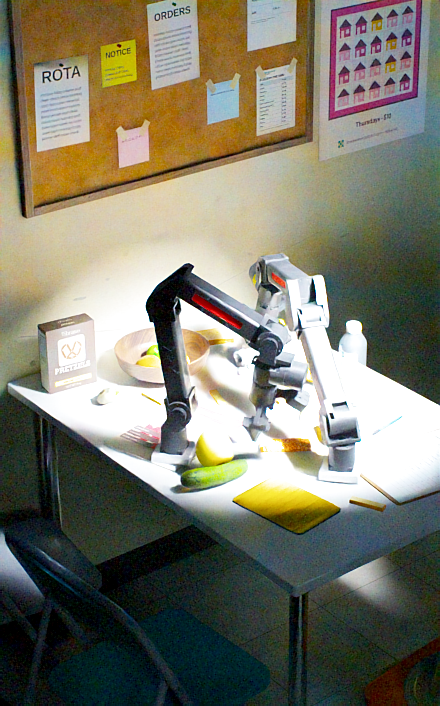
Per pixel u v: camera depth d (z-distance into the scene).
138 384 3.884
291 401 3.420
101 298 3.997
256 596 4.345
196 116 3.959
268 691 3.975
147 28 3.772
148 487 3.462
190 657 3.392
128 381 3.899
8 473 4.012
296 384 3.371
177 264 4.114
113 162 3.850
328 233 4.418
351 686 3.989
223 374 3.927
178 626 3.492
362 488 3.430
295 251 4.363
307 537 3.259
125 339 3.968
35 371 3.949
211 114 3.984
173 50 3.841
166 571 4.459
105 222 3.920
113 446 3.601
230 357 4.011
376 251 4.565
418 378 4.886
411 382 4.872
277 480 3.453
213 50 3.918
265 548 3.224
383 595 4.342
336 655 4.104
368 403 3.781
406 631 4.194
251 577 4.428
